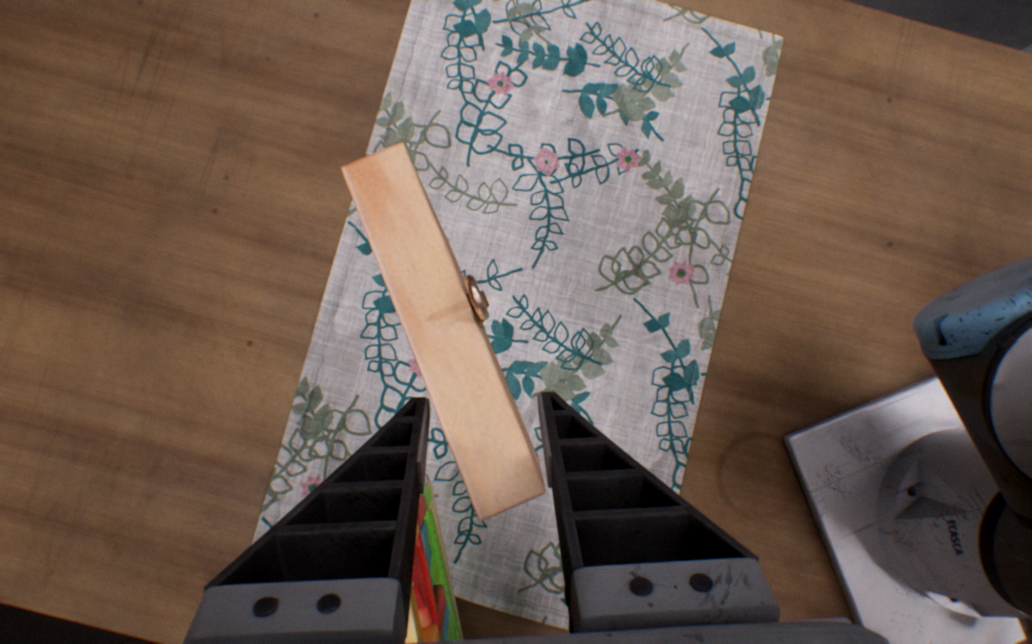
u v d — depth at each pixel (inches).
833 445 19.80
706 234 20.63
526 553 19.61
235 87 20.38
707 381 20.30
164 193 20.02
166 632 19.01
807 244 20.79
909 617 19.49
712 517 19.98
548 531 19.69
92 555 19.09
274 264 20.00
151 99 20.23
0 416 19.28
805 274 20.71
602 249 20.44
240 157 20.21
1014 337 11.96
